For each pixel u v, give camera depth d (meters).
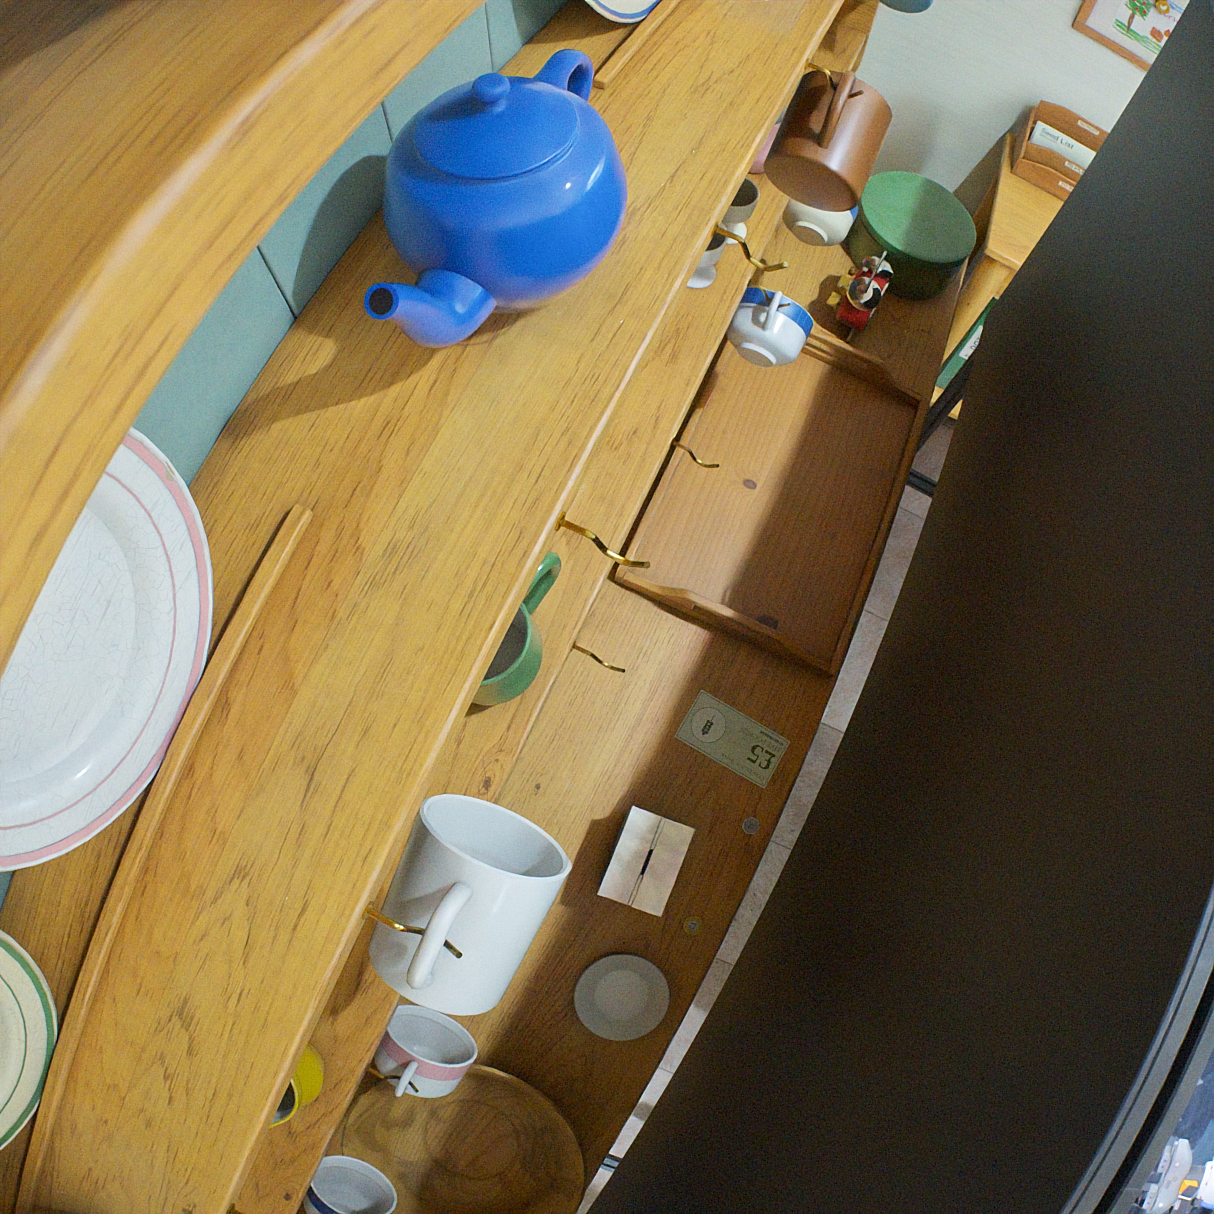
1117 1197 0.204
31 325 0.069
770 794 0.918
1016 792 0.479
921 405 1.030
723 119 0.445
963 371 1.324
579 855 0.900
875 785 0.795
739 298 0.745
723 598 0.973
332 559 0.366
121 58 0.083
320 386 0.391
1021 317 0.969
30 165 0.077
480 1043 0.835
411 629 0.357
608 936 0.873
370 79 0.097
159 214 0.075
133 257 0.074
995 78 1.278
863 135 0.519
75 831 0.294
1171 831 0.291
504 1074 0.741
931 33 1.259
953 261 1.013
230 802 0.335
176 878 0.324
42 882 0.319
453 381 0.391
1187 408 0.423
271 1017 0.307
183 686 0.339
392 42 0.096
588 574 0.666
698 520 0.999
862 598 0.957
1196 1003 0.227
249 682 0.350
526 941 0.387
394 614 0.359
